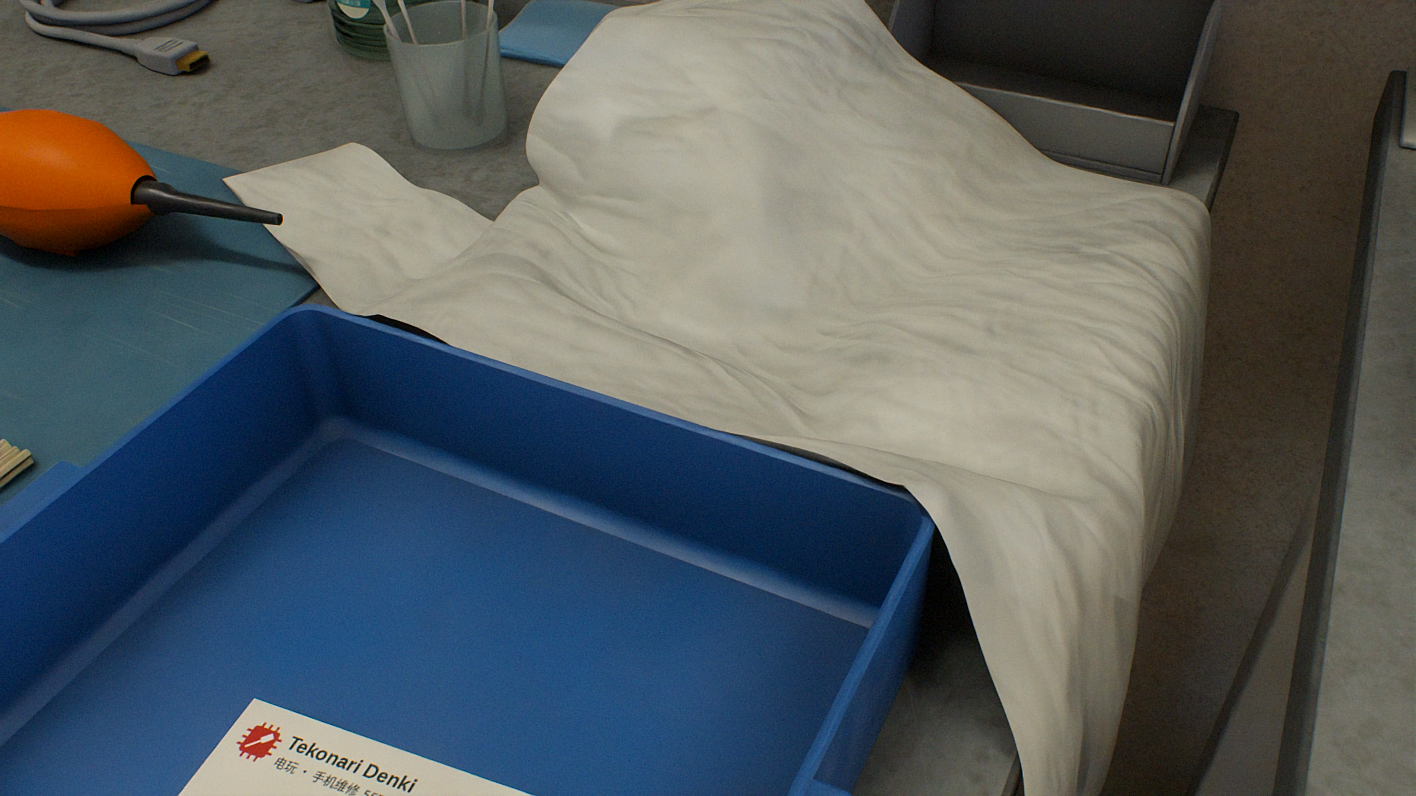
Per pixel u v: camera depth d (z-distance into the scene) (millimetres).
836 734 235
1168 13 514
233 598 322
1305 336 604
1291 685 286
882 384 368
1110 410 358
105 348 411
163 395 391
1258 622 666
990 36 557
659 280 424
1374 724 253
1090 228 448
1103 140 485
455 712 292
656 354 357
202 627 314
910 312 402
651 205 433
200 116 553
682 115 438
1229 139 515
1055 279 412
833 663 301
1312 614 287
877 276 430
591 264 425
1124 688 339
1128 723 837
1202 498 693
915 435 356
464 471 357
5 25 645
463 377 334
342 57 599
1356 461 316
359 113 550
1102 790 895
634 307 414
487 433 344
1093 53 539
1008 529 295
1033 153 493
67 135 428
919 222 447
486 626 313
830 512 297
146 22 630
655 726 288
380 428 368
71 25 625
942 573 328
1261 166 563
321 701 295
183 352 408
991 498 299
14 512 286
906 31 531
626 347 356
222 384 329
